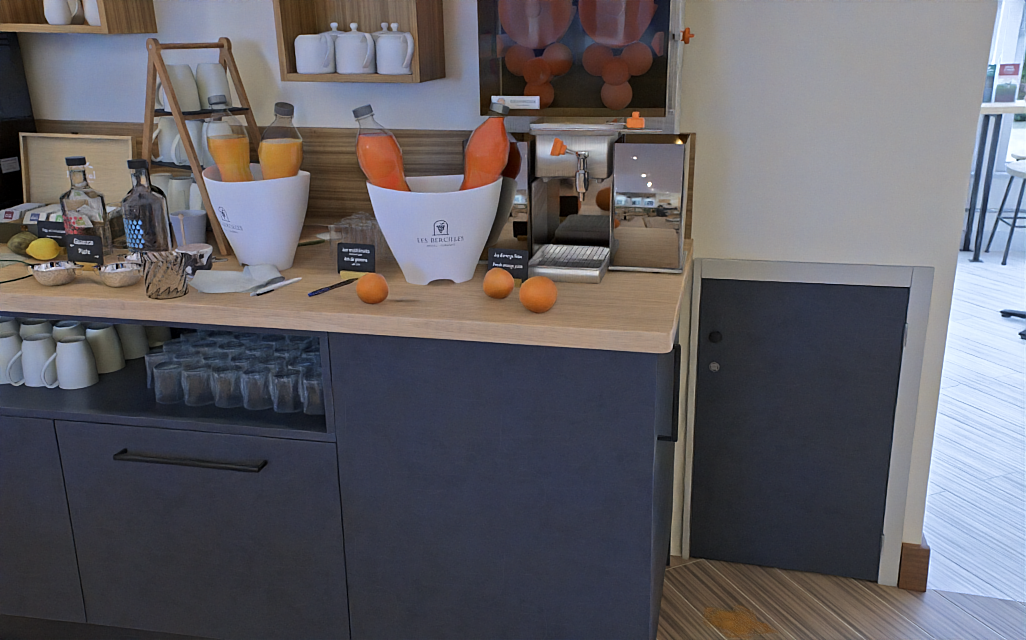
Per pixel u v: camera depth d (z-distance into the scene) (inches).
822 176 87.38
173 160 89.44
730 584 97.86
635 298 72.56
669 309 69.73
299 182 78.67
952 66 82.33
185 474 78.76
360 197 97.77
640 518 70.27
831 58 84.20
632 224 78.54
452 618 77.03
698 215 91.05
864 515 96.16
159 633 87.35
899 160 85.50
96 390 83.92
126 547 82.55
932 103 83.52
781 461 96.42
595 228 86.24
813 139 86.57
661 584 86.54
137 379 86.27
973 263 218.67
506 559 74.11
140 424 78.22
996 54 217.65
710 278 92.56
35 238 88.65
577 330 65.98
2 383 85.93
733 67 86.24
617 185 77.82
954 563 101.82
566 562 72.93
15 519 84.30
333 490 75.90
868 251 88.50
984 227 229.16
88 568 84.21
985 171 225.39
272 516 78.06
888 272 88.14
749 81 86.30
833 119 85.68
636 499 69.86
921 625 91.74
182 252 78.58
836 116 85.55
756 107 86.84
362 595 78.42
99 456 80.17
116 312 74.40
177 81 87.44
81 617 86.12
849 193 87.30
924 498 94.60
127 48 99.52
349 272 78.71
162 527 81.01
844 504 96.29
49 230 88.41
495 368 69.24
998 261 219.95
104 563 83.64
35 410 80.16
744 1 84.39
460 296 73.73
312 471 75.80
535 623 75.30
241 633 82.60
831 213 88.20
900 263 88.19
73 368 83.94
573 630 74.67
